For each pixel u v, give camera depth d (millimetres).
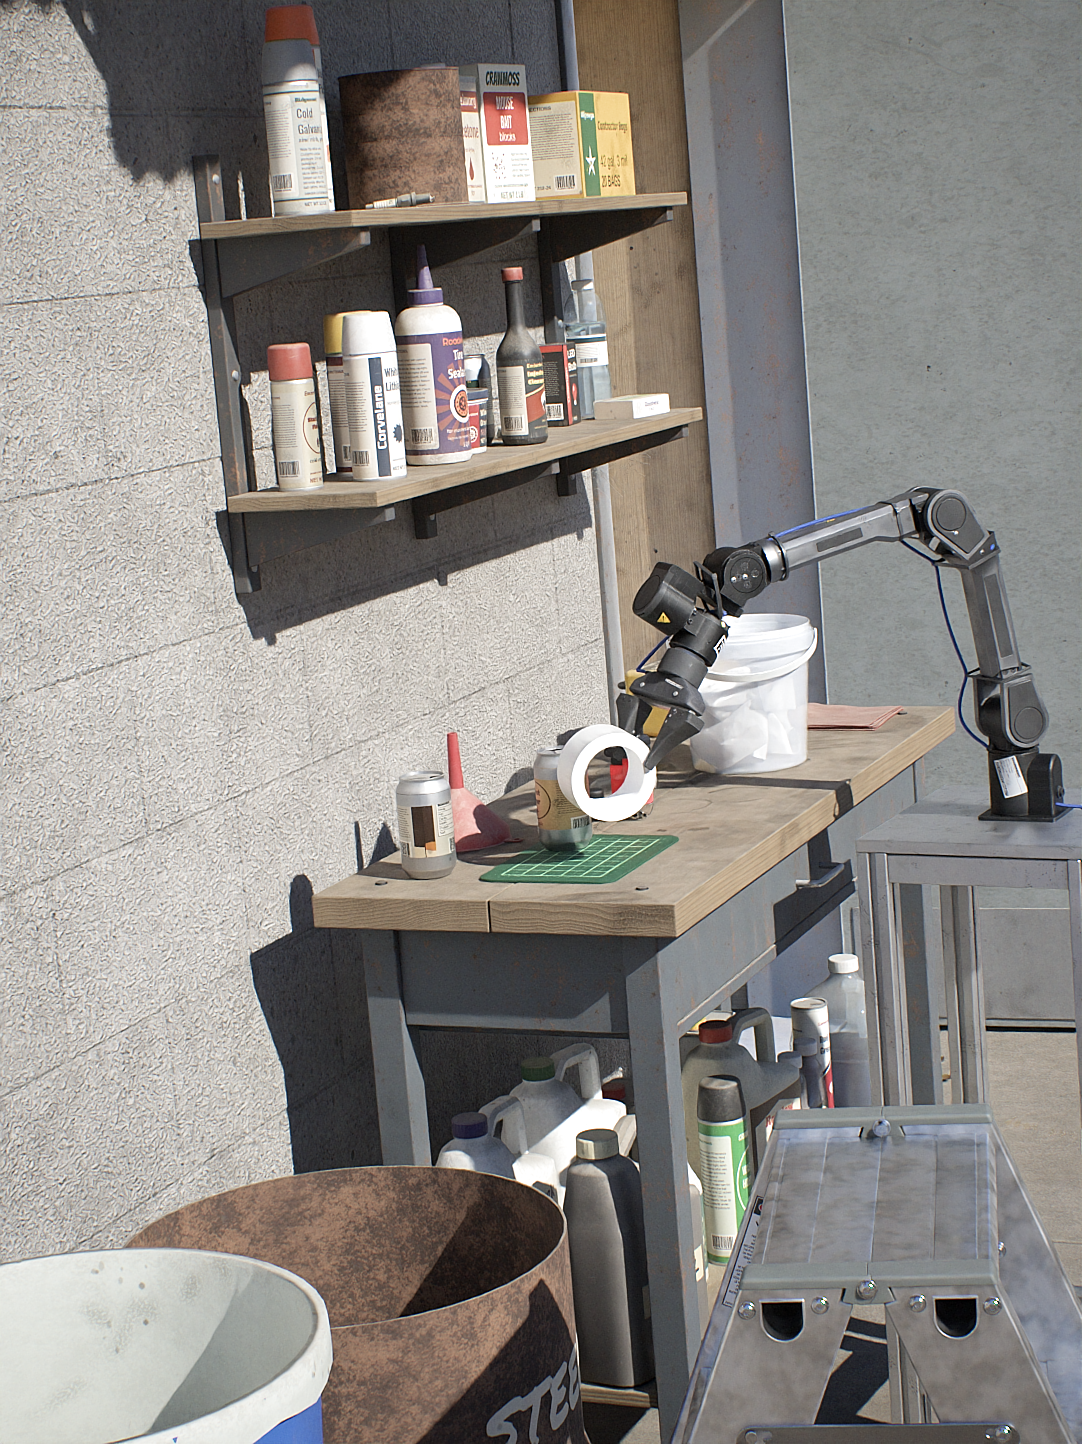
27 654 2969
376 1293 3241
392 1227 3224
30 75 2980
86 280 3078
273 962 3454
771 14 5271
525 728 4158
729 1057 3747
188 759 3271
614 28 5450
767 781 3759
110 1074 3114
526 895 3223
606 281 5555
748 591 3333
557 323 4225
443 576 3904
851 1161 2522
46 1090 2998
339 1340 2744
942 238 5189
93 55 3094
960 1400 2208
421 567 3844
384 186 3489
